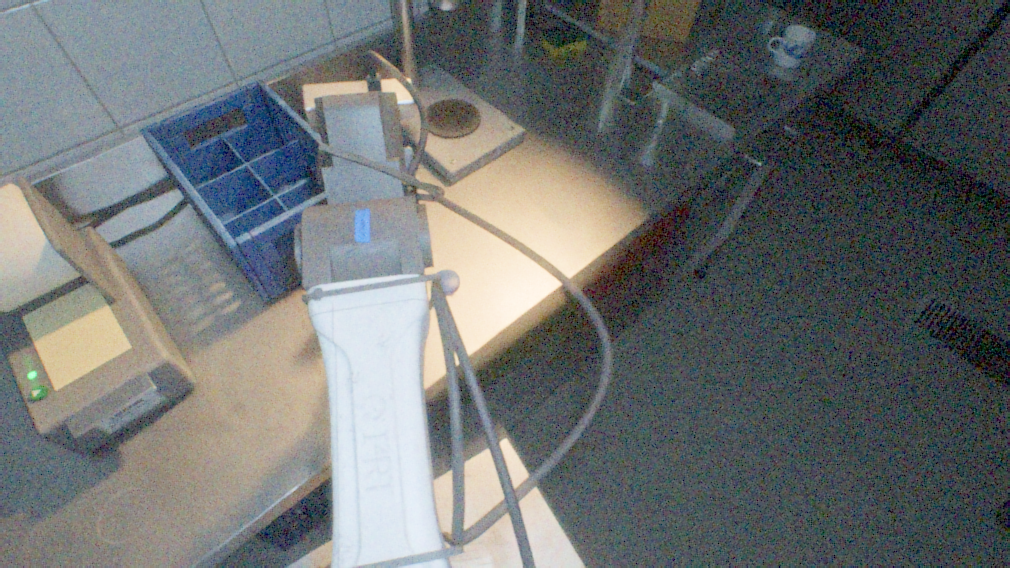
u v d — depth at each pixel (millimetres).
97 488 621
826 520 1471
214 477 632
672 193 922
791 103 1076
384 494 243
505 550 666
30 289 599
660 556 1409
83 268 606
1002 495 1522
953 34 1878
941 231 2098
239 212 850
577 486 1506
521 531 250
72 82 749
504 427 1342
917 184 2248
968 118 1978
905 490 1523
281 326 751
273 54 921
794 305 1879
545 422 1610
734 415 1639
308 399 690
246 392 694
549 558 662
